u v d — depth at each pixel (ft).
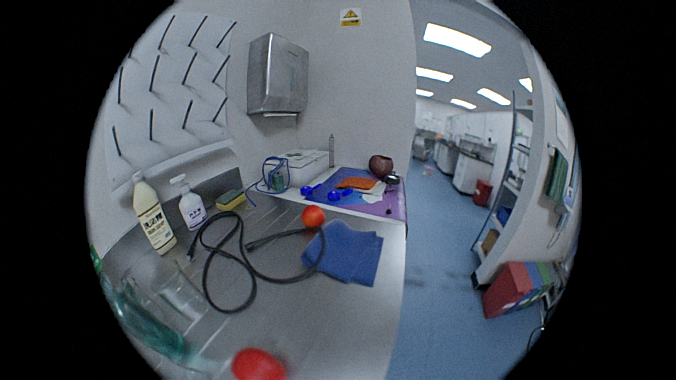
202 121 1.082
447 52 5.103
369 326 0.546
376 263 0.896
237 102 1.459
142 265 0.468
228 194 1.460
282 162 1.785
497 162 5.936
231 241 0.995
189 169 1.118
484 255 3.293
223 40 0.793
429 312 2.540
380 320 0.569
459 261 3.771
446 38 3.649
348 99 2.244
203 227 1.064
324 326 0.549
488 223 5.382
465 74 6.841
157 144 0.670
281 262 0.892
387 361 0.369
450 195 8.269
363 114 2.275
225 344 0.359
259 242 1.008
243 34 0.988
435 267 3.762
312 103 2.481
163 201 0.859
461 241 4.595
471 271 3.283
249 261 0.860
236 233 1.087
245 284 0.707
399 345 1.975
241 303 0.592
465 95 11.750
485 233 4.760
